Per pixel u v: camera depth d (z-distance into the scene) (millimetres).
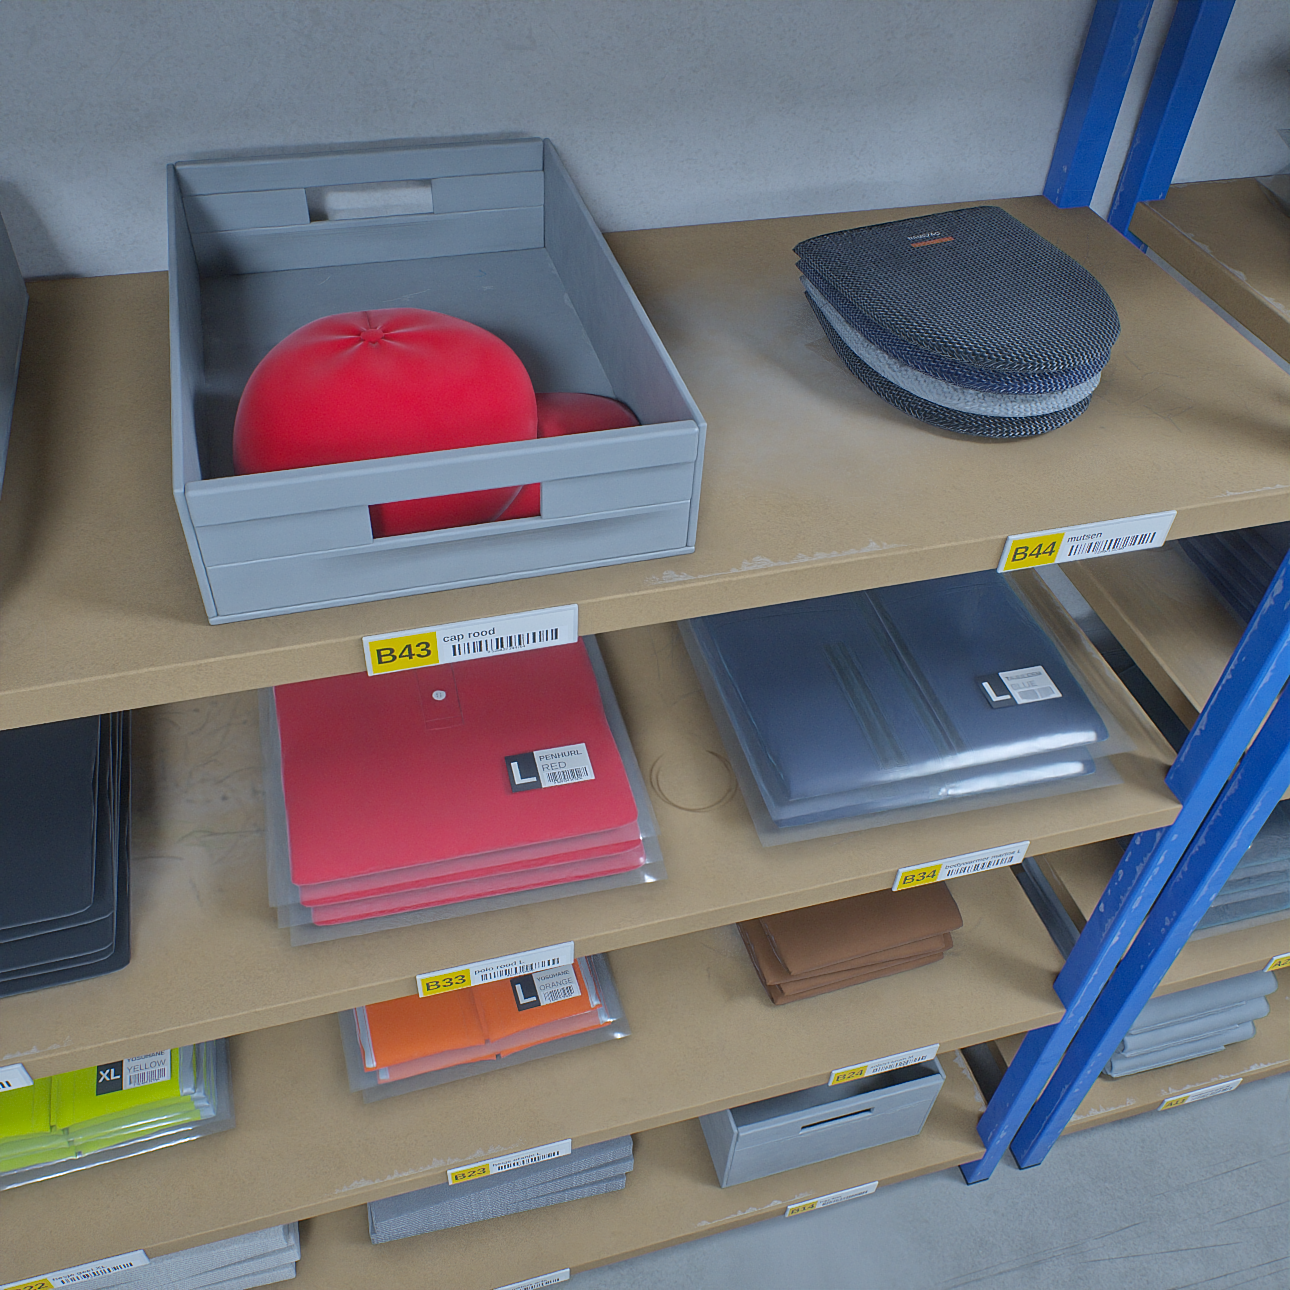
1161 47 1155
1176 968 1457
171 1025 942
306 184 966
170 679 700
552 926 1021
